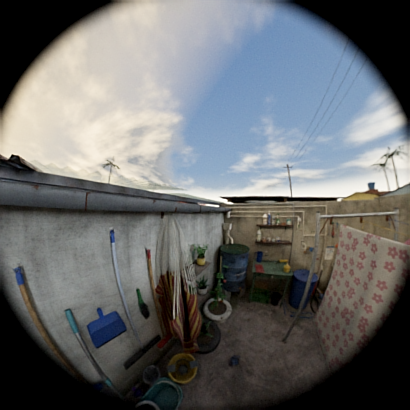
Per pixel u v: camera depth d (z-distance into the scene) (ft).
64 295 0.624
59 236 0.810
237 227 7.429
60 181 0.973
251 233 6.880
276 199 7.622
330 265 3.697
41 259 0.508
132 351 1.079
